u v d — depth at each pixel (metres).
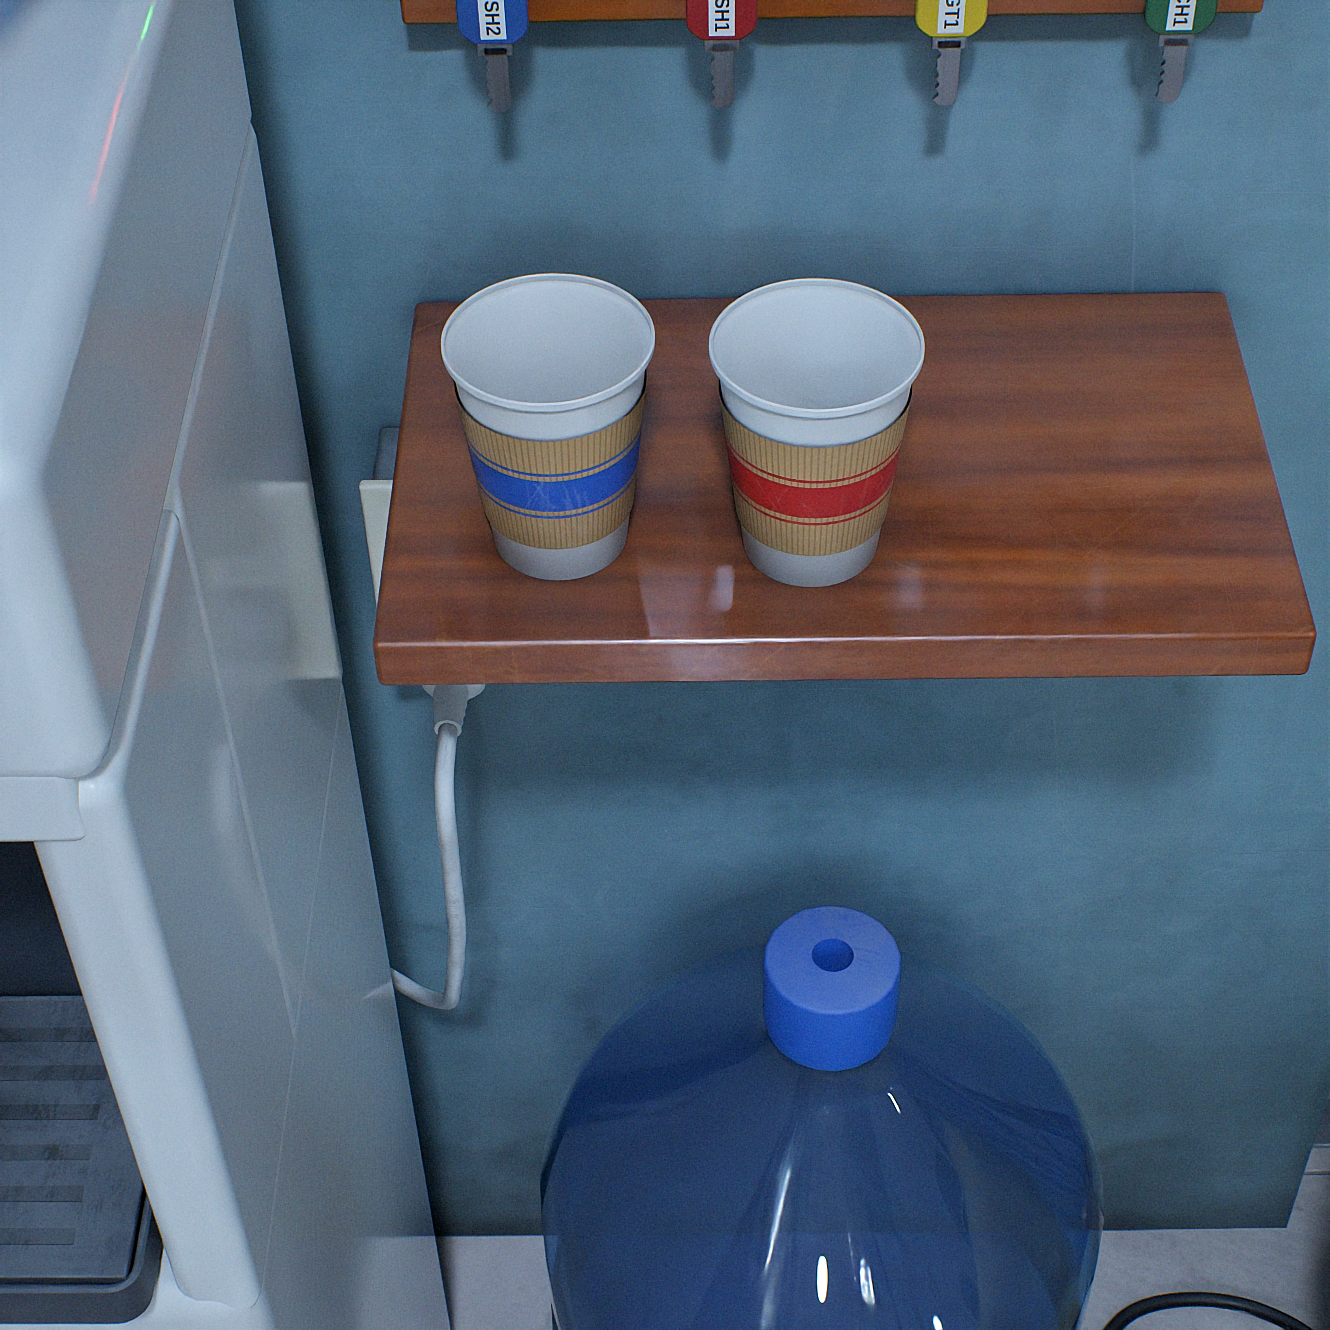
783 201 0.935
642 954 1.278
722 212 0.938
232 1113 0.755
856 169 0.924
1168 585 0.841
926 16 0.828
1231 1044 1.335
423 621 0.835
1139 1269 1.456
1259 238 0.946
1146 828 1.203
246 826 0.791
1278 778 1.175
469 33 0.833
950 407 0.912
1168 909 1.249
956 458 0.891
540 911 1.252
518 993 1.303
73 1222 0.774
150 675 0.650
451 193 0.932
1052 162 0.921
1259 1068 1.352
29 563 0.551
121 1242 0.768
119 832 0.623
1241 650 0.828
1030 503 0.872
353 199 0.934
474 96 0.901
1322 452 1.025
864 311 0.820
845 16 0.854
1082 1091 1.368
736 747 1.160
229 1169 0.749
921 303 0.958
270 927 0.831
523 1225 1.473
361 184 0.929
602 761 1.168
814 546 0.825
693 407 0.915
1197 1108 1.380
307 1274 0.892
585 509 0.821
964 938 1.267
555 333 0.838
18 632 0.564
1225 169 0.923
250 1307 0.798
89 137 0.623
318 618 0.938
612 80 0.896
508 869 1.227
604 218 0.941
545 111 0.906
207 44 0.734
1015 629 0.827
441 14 0.854
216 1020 0.733
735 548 0.859
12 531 0.543
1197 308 0.953
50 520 0.552
